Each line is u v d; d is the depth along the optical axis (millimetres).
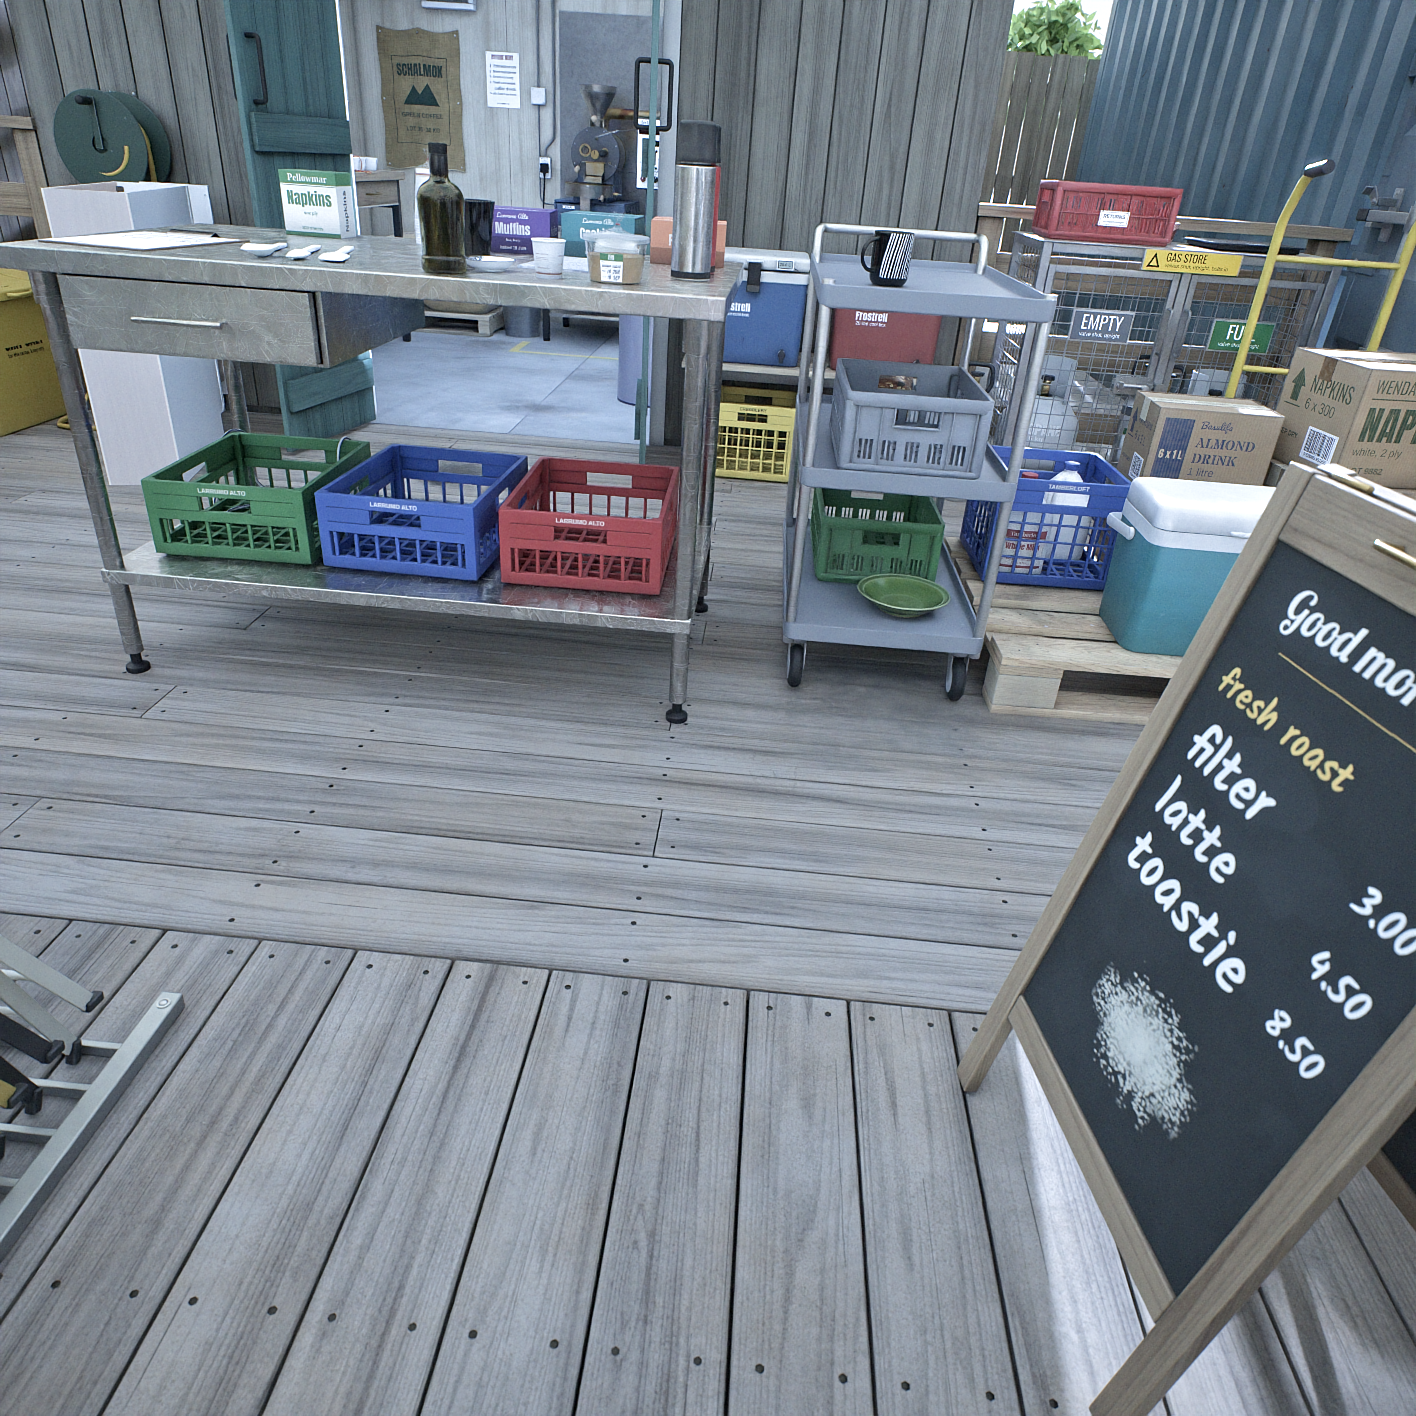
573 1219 1130
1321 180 3832
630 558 2256
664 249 2134
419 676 2249
